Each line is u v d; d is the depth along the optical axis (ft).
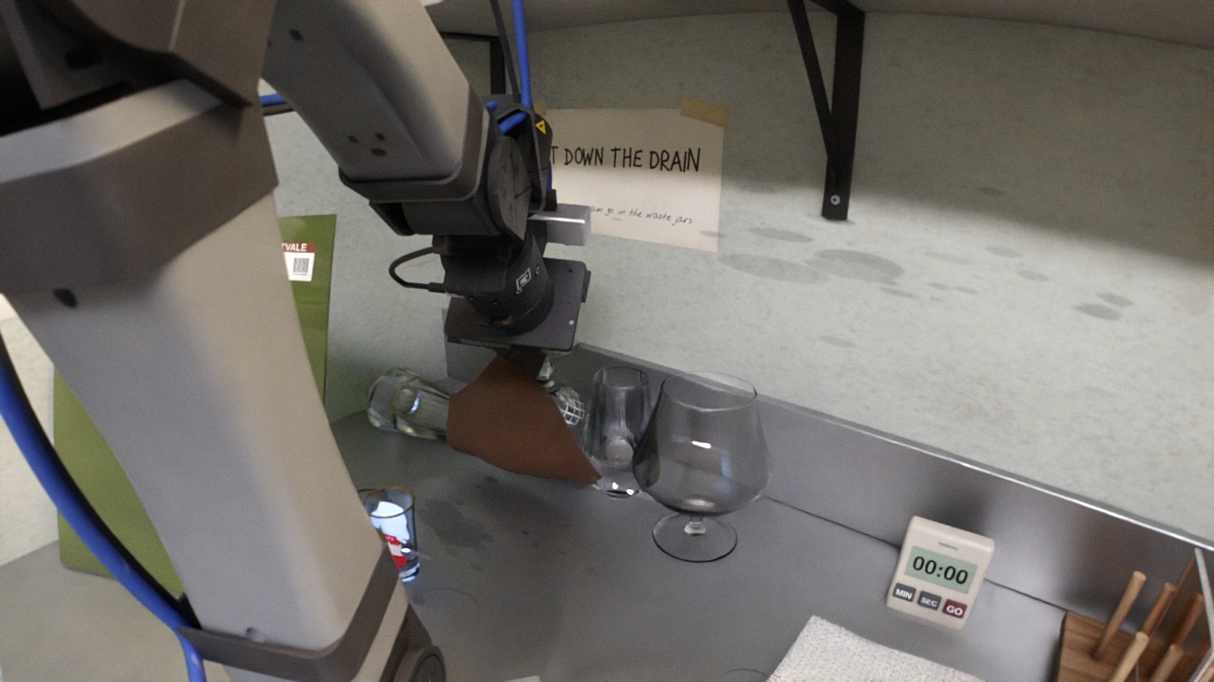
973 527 1.608
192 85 0.331
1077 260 1.262
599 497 2.031
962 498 1.605
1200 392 1.154
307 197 2.134
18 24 0.209
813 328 1.784
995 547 1.582
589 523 1.903
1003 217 1.343
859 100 1.459
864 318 1.674
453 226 1.039
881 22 1.342
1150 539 1.287
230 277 0.402
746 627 1.508
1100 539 1.377
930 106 1.354
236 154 0.386
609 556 1.762
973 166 1.345
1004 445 1.530
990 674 1.319
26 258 0.310
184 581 0.575
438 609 1.553
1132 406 1.277
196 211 0.356
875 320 1.655
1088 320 1.290
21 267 0.315
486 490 2.059
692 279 1.985
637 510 1.967
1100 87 1.086
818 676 1.273
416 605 1.562
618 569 1.711
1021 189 1.291
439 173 0.852
